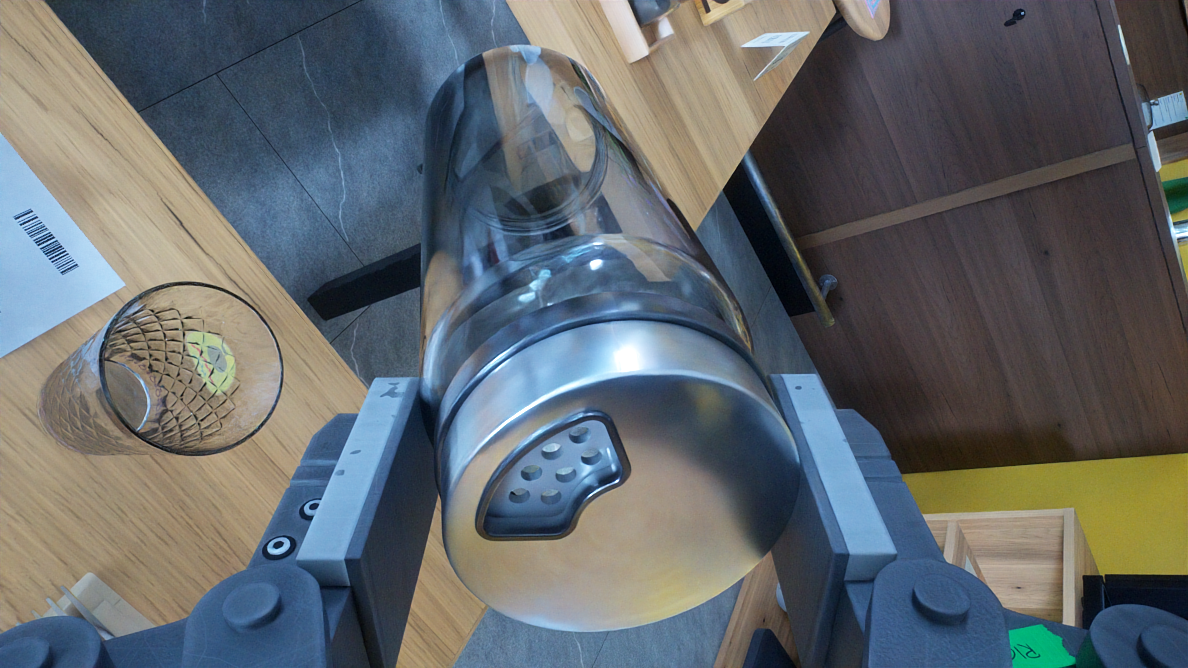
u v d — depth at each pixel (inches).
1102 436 98.64
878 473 3.85
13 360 14.45
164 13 48.04
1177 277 82.78
